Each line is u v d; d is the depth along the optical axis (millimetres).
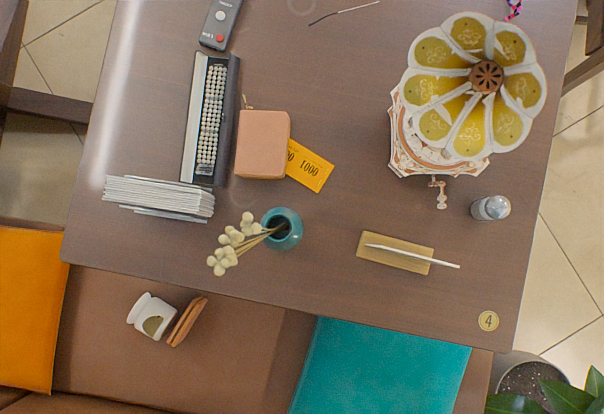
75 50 1516
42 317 957
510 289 749
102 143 753
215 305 1038
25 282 943
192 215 747
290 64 760
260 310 1038
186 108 756
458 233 751
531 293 1498
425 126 603
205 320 1036
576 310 1497
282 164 718
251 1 763
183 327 951
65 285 991
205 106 742
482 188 754
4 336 932
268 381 1032
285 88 758
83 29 1519
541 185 755
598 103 1522
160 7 761
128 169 752
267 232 635
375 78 760
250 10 762
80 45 1517
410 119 661
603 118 1520
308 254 749
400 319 746
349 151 755
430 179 754
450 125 593
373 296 747
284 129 724
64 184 1500
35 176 1501
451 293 748
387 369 928
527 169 756
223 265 493
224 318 1037
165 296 1038
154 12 761
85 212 749
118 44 759
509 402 1118
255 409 1030
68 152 1504
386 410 930
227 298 1038
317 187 743
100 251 746
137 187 647
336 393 936
